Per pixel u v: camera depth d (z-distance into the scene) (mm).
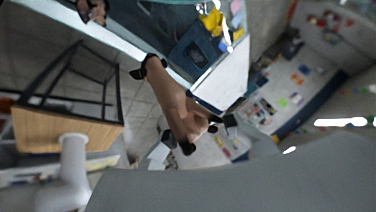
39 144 165
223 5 838
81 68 602
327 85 1526
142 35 468
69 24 94
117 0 255
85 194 185
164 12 419
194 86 581
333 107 1197
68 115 216
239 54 540
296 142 1618
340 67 1232
